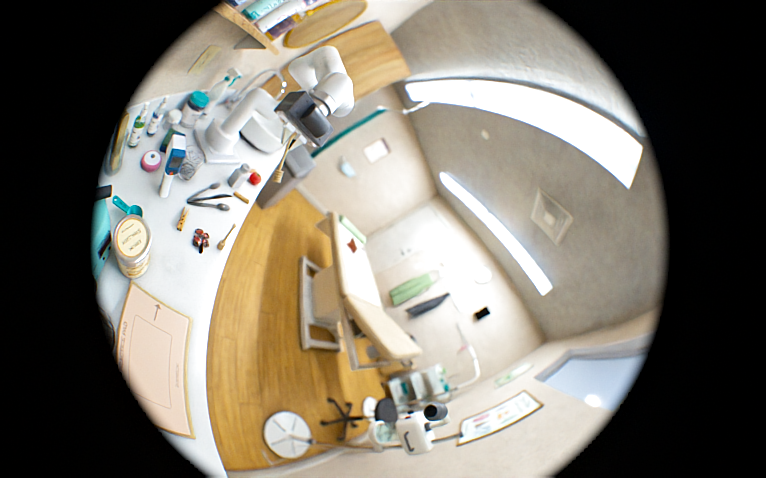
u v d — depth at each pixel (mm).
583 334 631
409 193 3636
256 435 390
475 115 1056
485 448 306
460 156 1808
